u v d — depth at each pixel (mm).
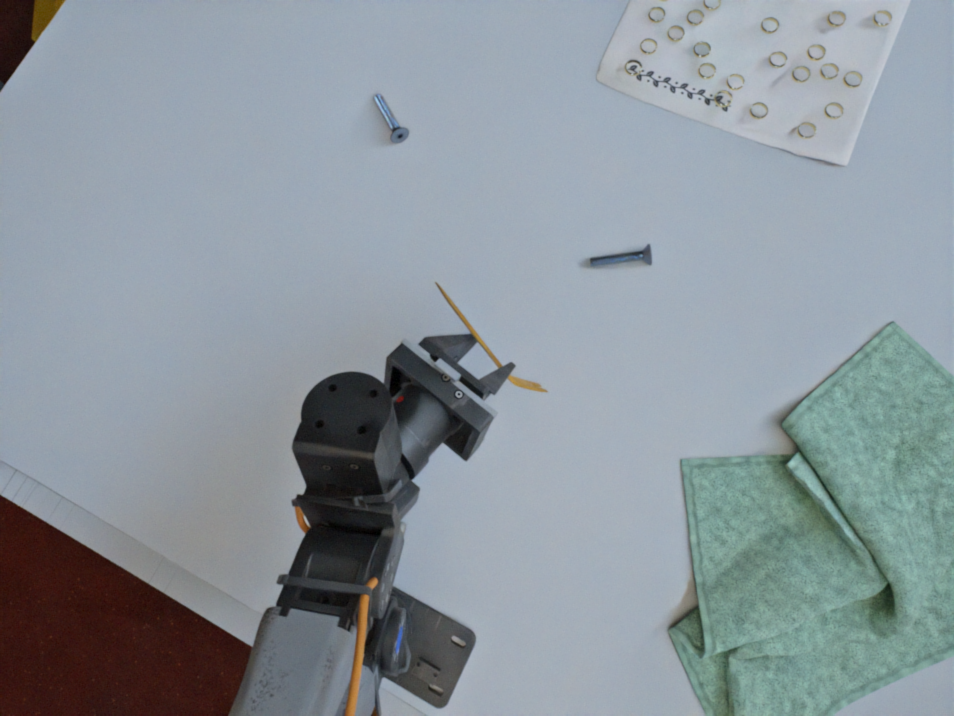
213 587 638
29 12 1799
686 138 704
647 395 645
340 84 752
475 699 595
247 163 738
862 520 569
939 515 586
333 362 677
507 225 697
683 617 597
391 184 718
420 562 625
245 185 732
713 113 705
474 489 637
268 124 747
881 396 624
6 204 749
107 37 790
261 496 651
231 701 1361
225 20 783
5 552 1468
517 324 671
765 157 692
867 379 629
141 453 671
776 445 625
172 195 736
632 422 640
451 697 597
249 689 345
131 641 1404
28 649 1417
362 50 760
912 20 715
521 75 737
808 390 634
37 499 671
